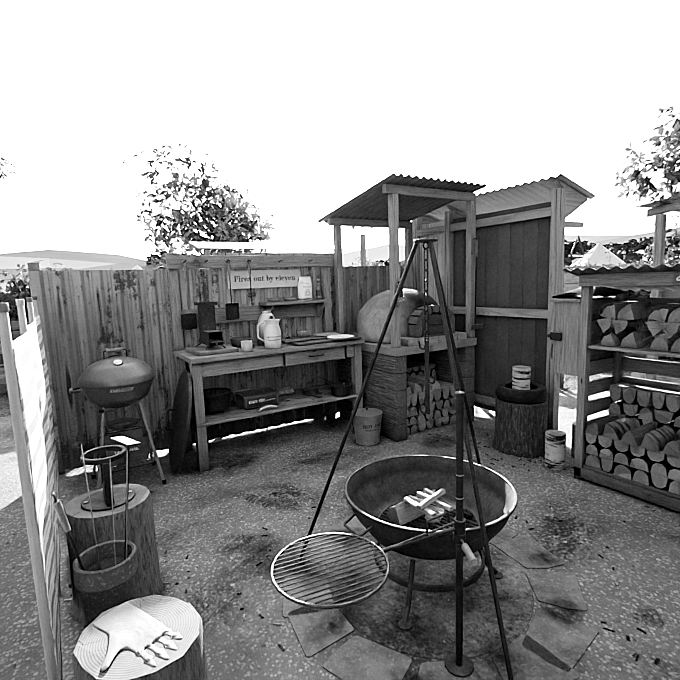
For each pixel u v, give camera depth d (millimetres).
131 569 1550
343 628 1775
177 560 2262
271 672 1590
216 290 3829
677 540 2283
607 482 2834
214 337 3583
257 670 1600
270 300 3935
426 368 1915
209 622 1837
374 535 1830
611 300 3025
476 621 1789
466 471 2238
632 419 2946
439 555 1722
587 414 2946
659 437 2628
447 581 2032
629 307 2684
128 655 1173
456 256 4435
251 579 2096
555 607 1853
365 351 4063
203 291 3778
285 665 1617
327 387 4311
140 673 1117
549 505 2674
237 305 3793
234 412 3573
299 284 4092
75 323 3322
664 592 1917
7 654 1710
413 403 3971
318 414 4513
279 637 1746
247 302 3990
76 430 3382
